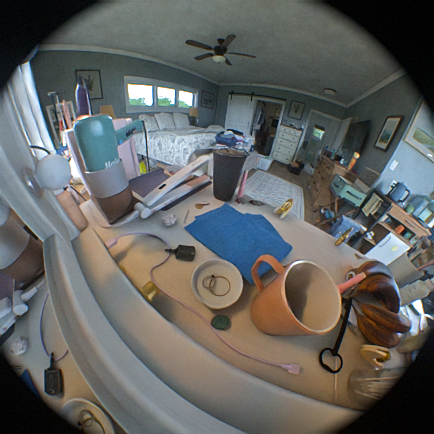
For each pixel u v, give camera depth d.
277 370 0.095
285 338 0.127
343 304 0.153
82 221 0.223
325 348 0.102
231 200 0.370
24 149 0.059
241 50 1.285
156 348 0.088
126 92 1.707
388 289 0.106
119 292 0.123
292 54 1.017
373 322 0.093
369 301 0.144
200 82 2.927
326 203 1.733
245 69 2.056
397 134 0.486
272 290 0.116
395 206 0.580
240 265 0.205
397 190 0.573
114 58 1.070
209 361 0.084
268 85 2.738
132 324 0.100
